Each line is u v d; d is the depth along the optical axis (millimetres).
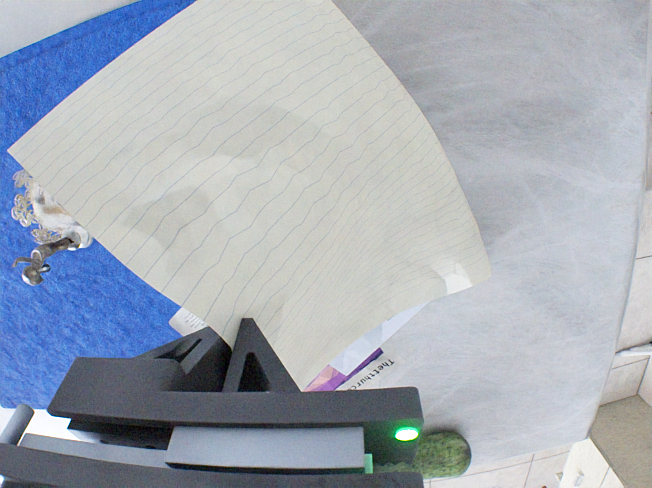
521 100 266
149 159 130
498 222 307
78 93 146
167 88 148
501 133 278
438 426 405
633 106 259
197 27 165
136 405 71
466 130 278
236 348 114
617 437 1266
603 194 292
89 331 364
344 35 194
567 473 1497
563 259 319
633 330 1286
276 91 157
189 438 67
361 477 56
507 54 253
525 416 400
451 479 1644
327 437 65
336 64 180
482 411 395
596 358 365
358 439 64
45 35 253
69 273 337
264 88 156
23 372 396
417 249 263
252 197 137
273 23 175
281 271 144
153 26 250
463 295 336
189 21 167
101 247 325
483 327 349
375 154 186
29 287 345
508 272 325
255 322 124
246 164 139
